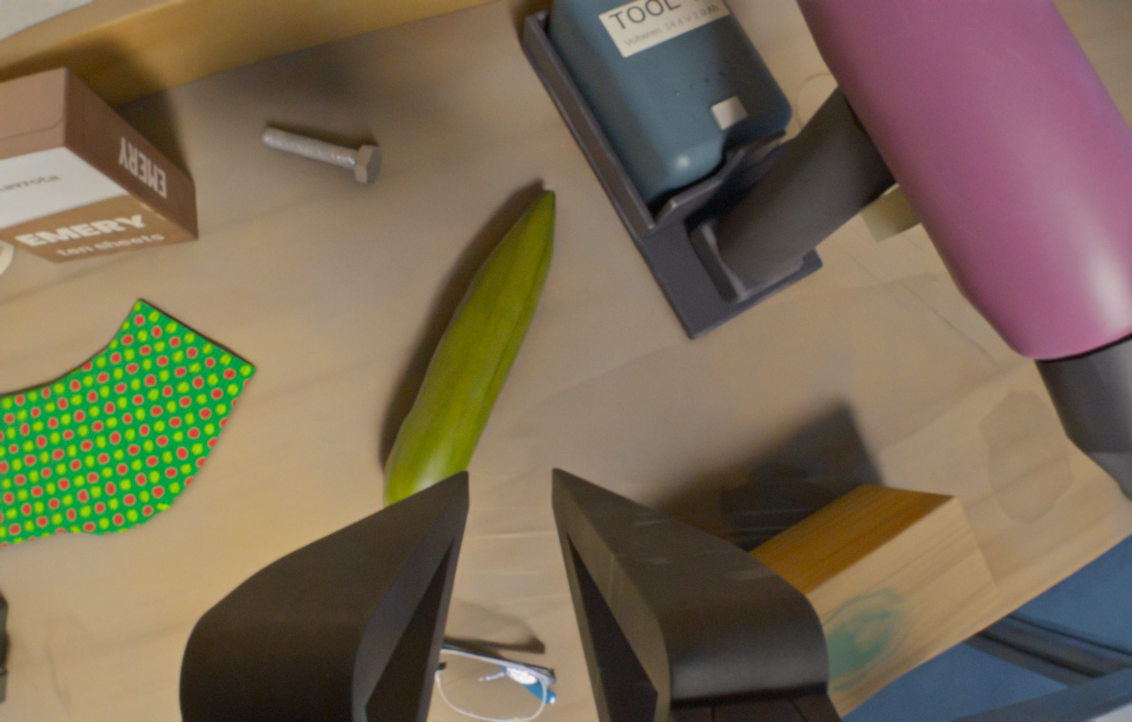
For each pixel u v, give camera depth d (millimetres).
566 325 313
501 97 322
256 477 282
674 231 319
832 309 337
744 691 67
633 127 274
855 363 335
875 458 330
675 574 82
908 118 150
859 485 327
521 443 303
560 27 287
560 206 320
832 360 333
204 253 290
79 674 257
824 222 229
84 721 255
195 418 275
